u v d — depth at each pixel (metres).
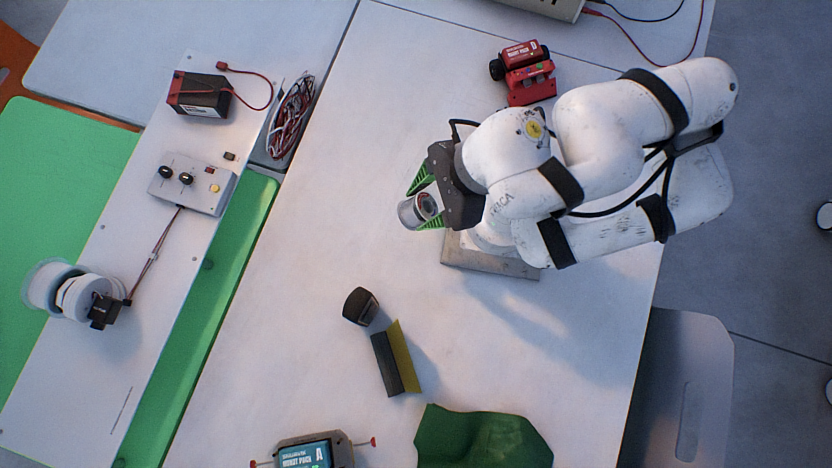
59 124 1.020
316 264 0.925
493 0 1.052
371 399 0.864
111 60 1.058
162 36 1.072
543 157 0.521
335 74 1.025
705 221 0.596
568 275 0.918
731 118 1.829
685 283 1.676
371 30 1.051
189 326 0.916
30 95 1.366
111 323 0.804
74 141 1.011
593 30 1.049
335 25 1.077
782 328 1.637
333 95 1.012
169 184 0.897
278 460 0.797
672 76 0.518
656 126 0.521
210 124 0.951
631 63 1.029
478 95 1.011
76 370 0.837
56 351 0.845
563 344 0.887
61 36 1.073
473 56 1.034
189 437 0.849
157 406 0.881
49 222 0.967
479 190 0.588
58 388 0.830
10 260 0.948
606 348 0.885
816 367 1.605
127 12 1.088
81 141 1.011
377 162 0.975
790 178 1.769
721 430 0.814
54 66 1.055
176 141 0.942
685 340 0.903
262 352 0.885
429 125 0.995
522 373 0.874
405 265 0.924
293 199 0.957
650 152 0.574
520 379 0.872
